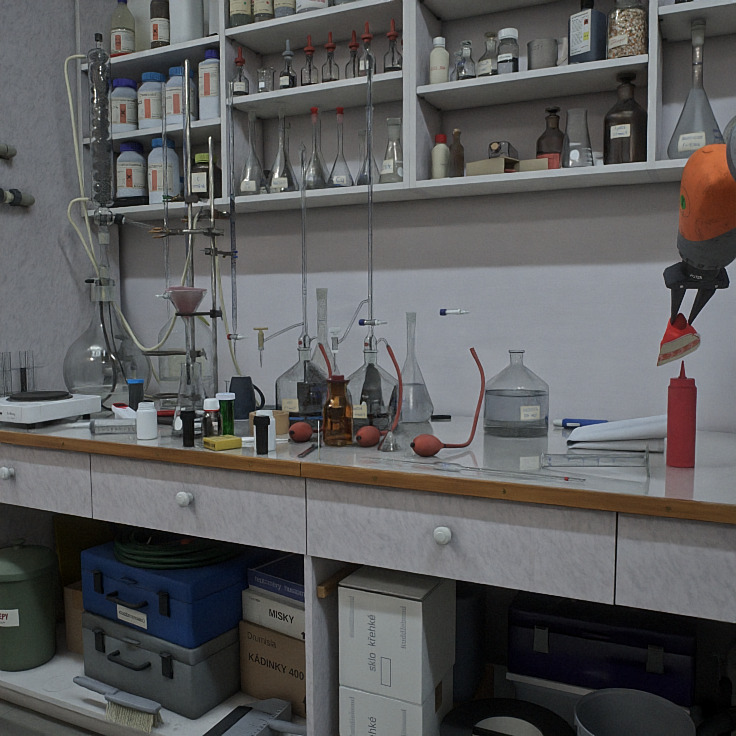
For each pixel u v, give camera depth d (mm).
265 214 2337
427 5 1917
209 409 1655
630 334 1880
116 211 2351
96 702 1876
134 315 2613
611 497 1195
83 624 1998
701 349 1808
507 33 1788
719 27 1682
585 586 1245
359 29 2080
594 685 1645
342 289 2236
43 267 2292
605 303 1901
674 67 1784
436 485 1330
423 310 2125
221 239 2420
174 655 1809
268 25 2052
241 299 2403
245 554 1983
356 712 1512
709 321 1795
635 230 1855
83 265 2439
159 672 1844
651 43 1622
